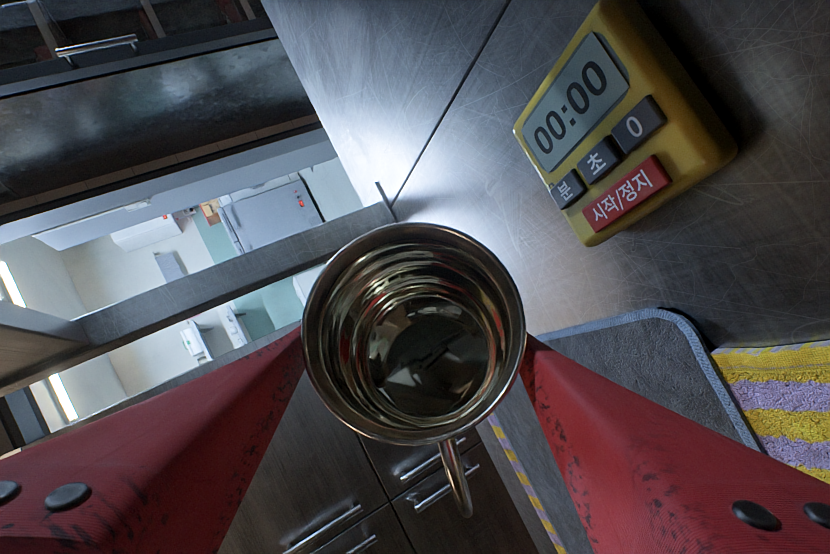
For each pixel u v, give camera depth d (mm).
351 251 131
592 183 171
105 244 4270
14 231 1892
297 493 1230
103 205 2026
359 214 421
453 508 1351
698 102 135
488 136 244
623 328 212
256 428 92
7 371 304
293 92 2044
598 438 77
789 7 115
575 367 104
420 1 245
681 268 175
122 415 74
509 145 232
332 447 1280
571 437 89
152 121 1781
